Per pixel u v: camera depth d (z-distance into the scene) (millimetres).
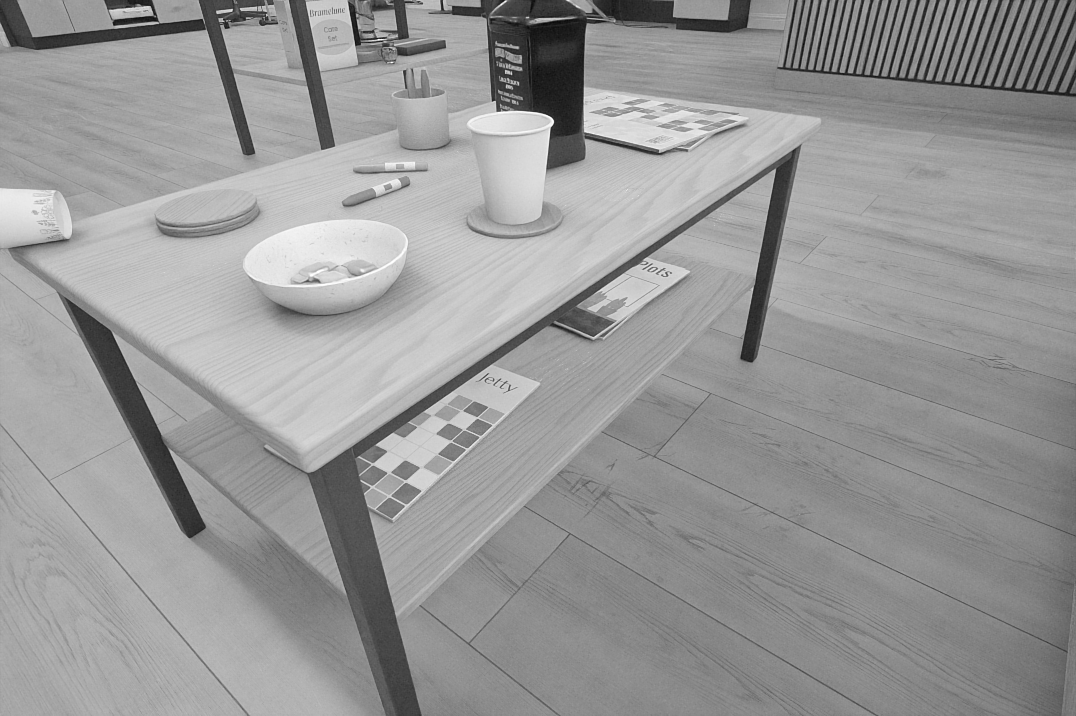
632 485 904
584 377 839
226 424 775
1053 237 1573
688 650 696
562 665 685
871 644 696
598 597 754
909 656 684
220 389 400
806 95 2955
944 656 683
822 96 2930
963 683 658
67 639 724
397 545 614
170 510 828
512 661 690
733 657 688
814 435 984
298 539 623
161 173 2189
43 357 1224
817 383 1095
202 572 797
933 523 834
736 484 901
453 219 627
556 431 749
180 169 2223
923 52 2665
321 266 512
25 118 2948
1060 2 2331
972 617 720
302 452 354
